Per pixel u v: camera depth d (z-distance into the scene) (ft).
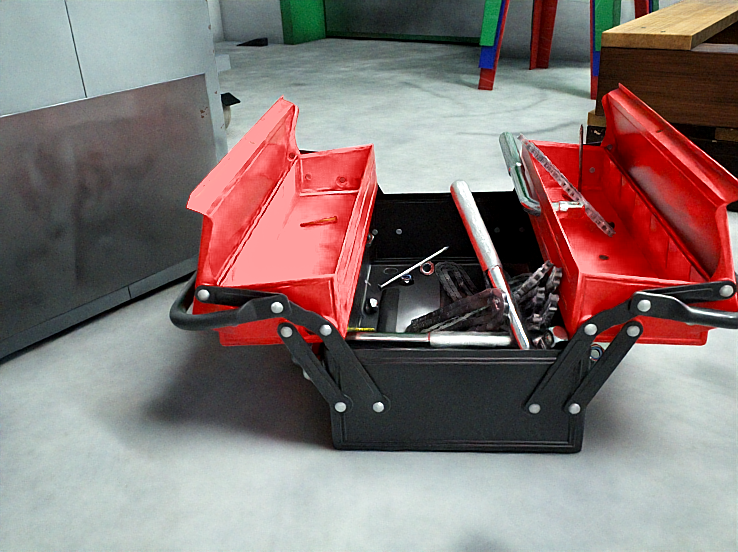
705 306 1.603
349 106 5.633
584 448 1.828
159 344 2.411
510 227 2.771
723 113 3.067
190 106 2.649
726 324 1.540
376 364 1.738
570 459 1.793
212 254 1.797
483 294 1.917
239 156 1.981
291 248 2.285
